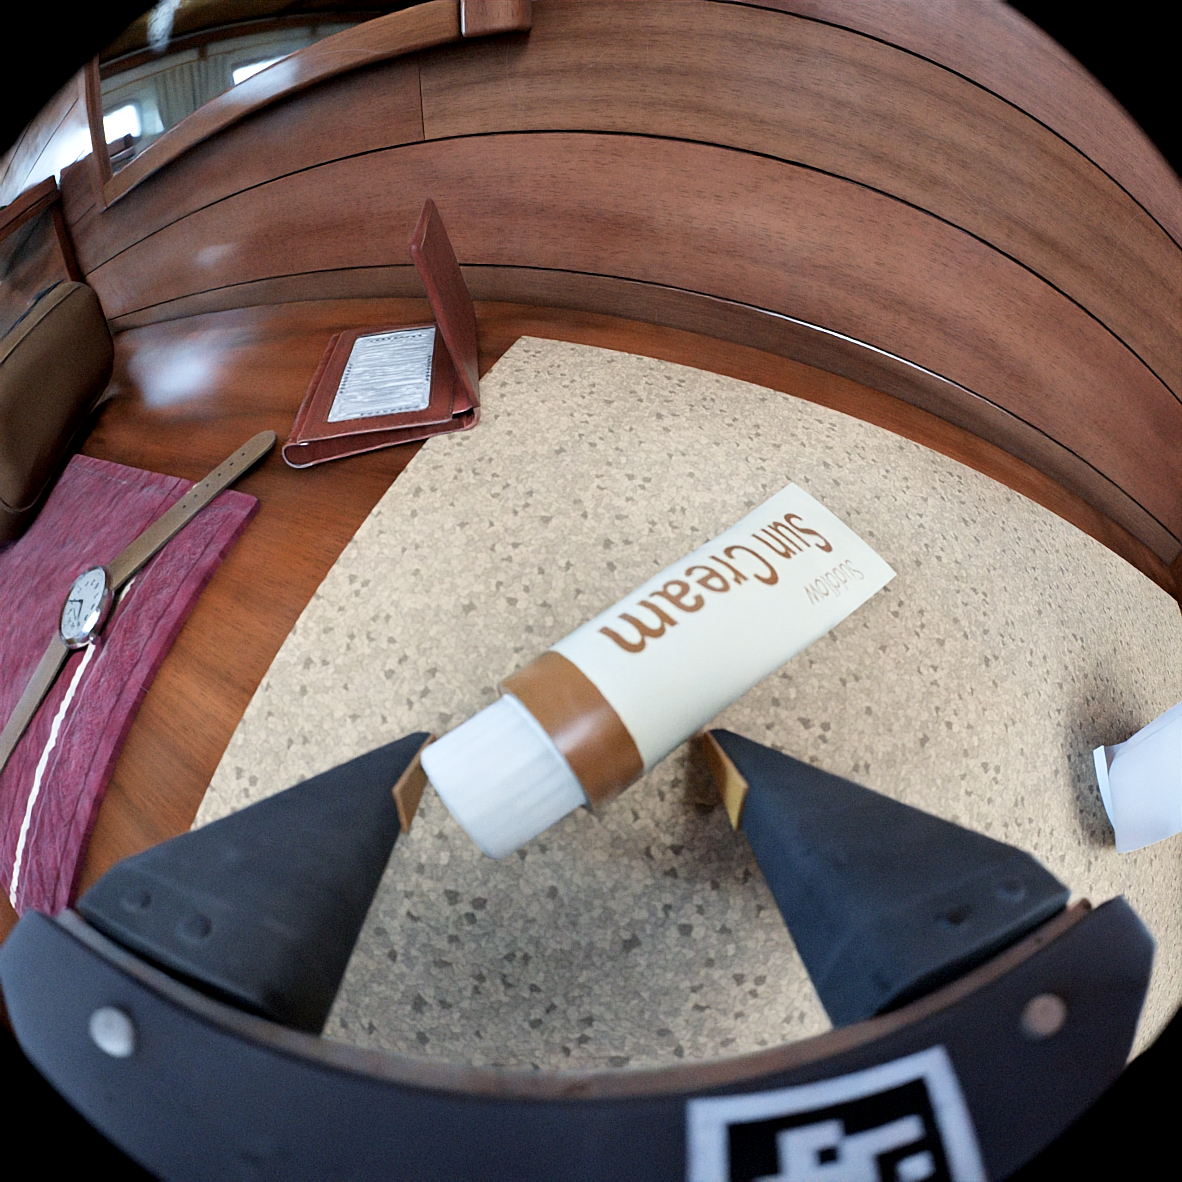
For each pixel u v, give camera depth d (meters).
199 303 0.319
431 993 0.086
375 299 0.281
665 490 0.172
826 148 0.137
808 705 0.129
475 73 0.143
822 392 0.220
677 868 0.106
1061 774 0.108
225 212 0.231
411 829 0.109
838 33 0.079
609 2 0.097
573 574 0.152
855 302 0.198
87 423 0.236
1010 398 0.191
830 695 0.130
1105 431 0.161
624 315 0.257
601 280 0.242
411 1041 0.077
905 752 0.119
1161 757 0.061
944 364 0.200
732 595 0.110
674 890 0.103
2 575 0.147
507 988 0.088
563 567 0.153
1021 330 0.157
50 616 0.134
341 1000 0.081
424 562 0.154
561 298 0.259
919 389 0.219
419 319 0.256
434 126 0.175
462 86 0.151
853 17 0.066
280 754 0.117
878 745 0.121
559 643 0.108
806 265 0.194
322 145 0.185
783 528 0.147
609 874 0.105
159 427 0.214
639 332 0.243
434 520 0.163
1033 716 0.122
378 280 0.276
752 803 0.082
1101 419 0.158
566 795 0.091
